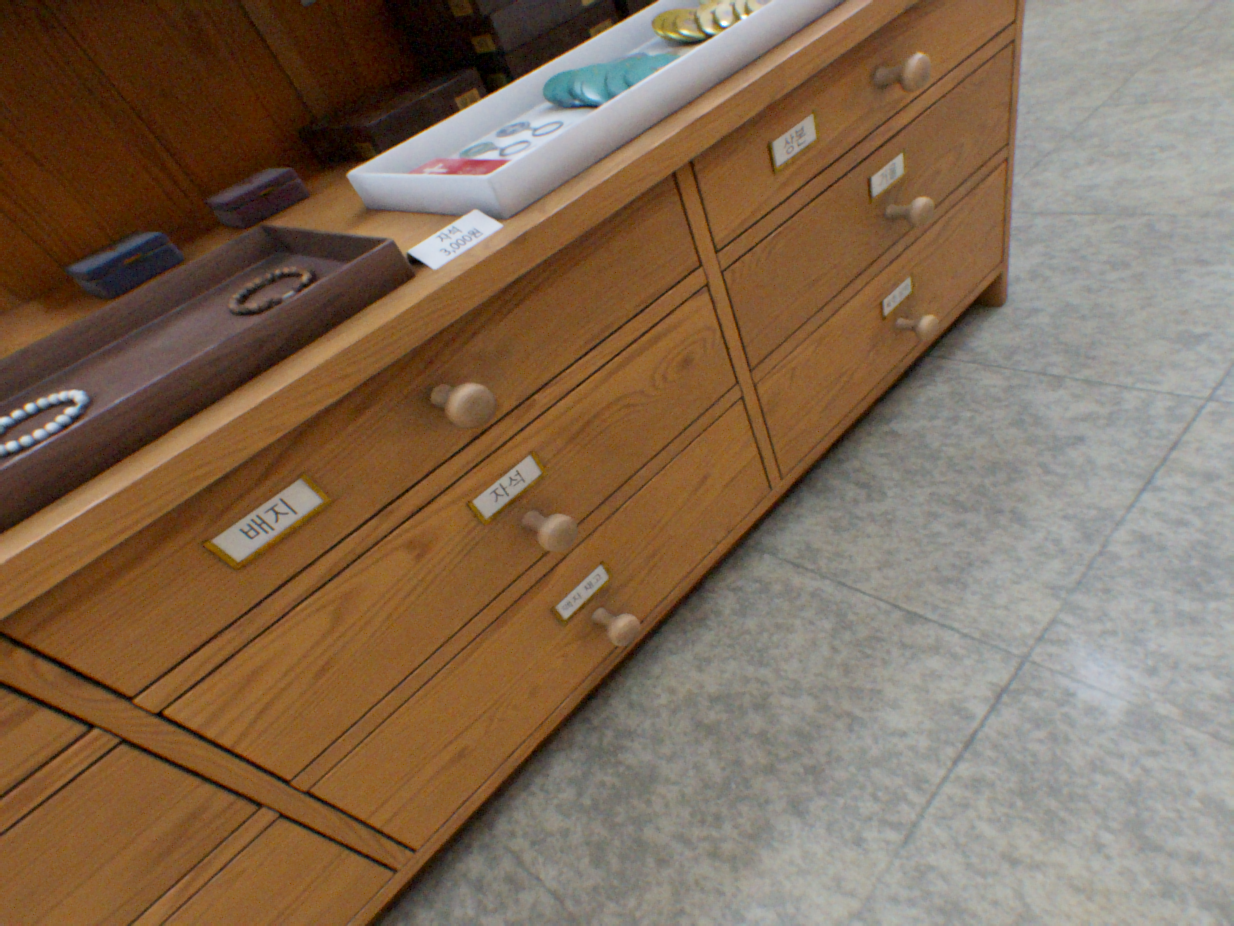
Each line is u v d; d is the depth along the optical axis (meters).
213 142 0.802
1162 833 0.573
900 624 0.765
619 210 0.547
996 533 0.814
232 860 0.521
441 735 0.616
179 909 0.507
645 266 0.585
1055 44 1.812
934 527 0.845
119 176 0.759
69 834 0.436
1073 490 0.827
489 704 0.644
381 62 0.888
